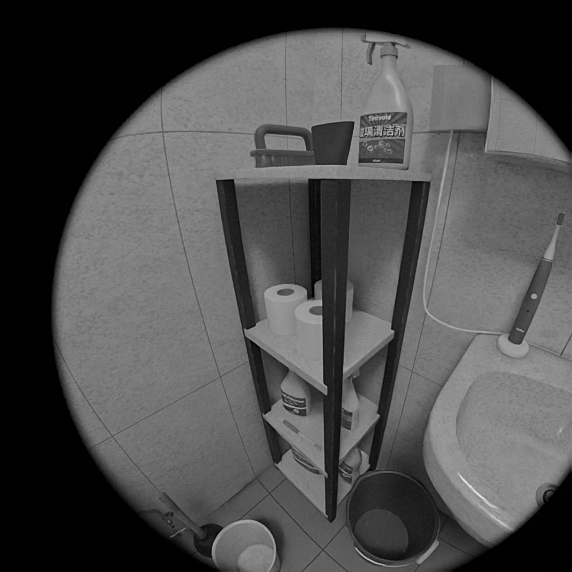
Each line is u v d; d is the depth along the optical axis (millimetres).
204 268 553
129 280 442
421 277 595
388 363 716
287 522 838
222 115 458
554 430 390
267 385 852
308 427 786
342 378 484
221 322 635
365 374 870
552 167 314
